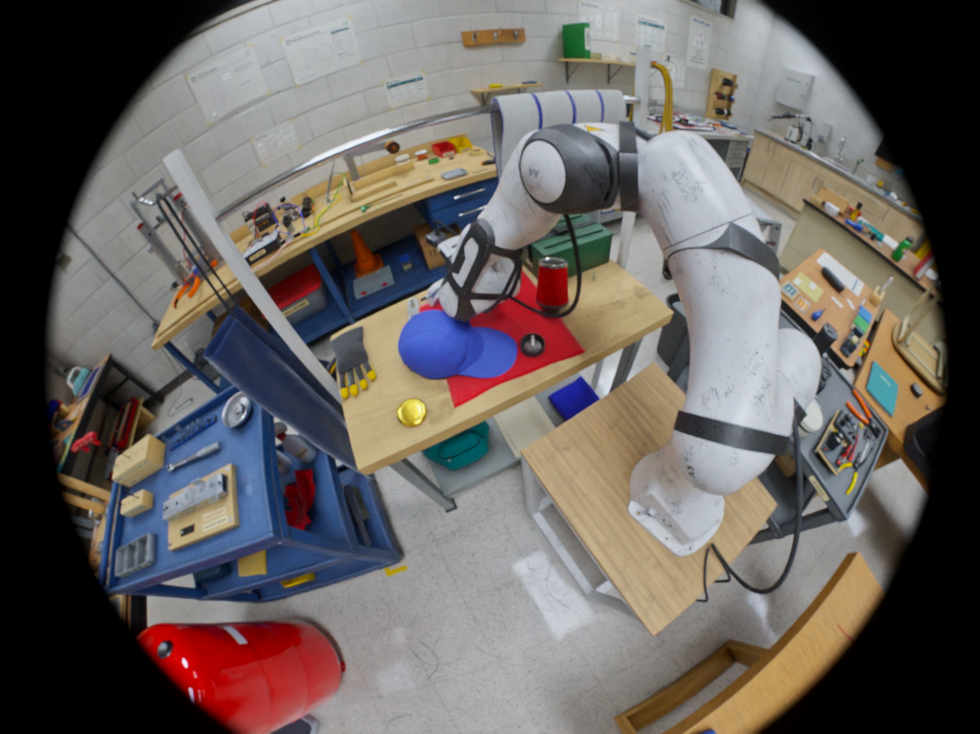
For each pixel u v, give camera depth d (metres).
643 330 0.782
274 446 0.636
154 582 0.388
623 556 0.475
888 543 0.707
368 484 1.183
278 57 0.956
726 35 1.623
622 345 0.782
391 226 2.231
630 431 0.618
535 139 0.259
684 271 0.250
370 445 0.666
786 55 1.651
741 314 0.216
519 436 1.275
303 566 0.733
